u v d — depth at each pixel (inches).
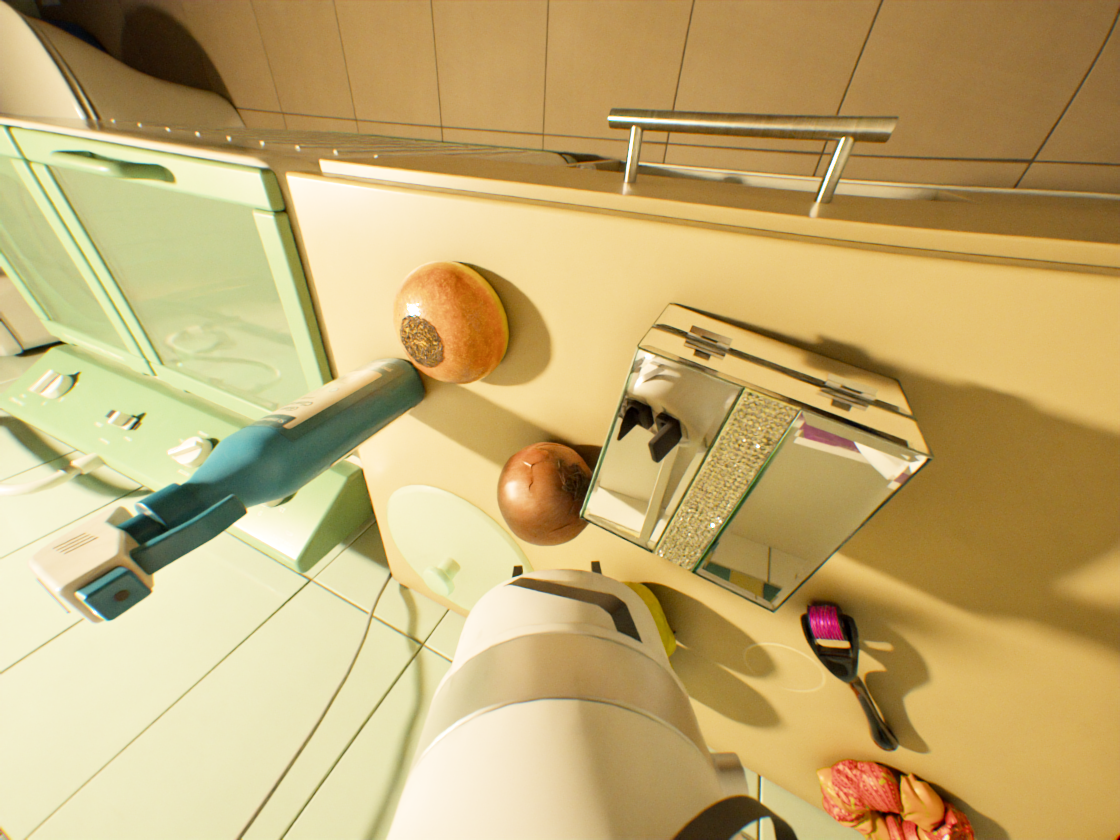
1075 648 9.50
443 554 18.82
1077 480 7.95
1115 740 10.18
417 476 17.52
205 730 18.06
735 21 30.80
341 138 35.40
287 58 47.75
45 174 21.01
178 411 27.32
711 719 17.13
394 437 16.83
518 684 3.74
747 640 13.88
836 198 11.58
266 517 22.67
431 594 22.81
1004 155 28.68
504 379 12.77
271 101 51.53
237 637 21.16
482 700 3.72
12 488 24.71
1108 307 6.69
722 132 10.65
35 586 22.97
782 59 30.71
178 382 26.94
